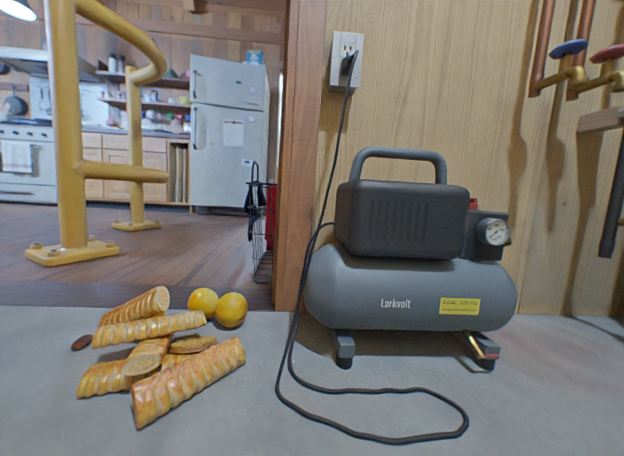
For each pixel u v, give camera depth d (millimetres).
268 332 494
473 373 410
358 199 379
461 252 402
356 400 342
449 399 346
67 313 520
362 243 384
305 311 586
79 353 402
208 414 307
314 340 476
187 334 471
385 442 281
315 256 453
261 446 272
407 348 469
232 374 376
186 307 575
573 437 305
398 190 379
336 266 405
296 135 536
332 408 326
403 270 411
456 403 340
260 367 395
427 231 389
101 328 355
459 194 387
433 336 516
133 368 319
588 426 322
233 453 263
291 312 583
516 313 647
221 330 491
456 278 411
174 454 259
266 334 487
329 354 437
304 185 550
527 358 460
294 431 292
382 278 400
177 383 314
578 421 329
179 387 313
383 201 379
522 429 312
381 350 458
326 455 267
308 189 552
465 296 402
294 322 427
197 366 341
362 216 380
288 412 317
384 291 393
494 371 418
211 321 523
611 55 472
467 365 430
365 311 392
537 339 528
